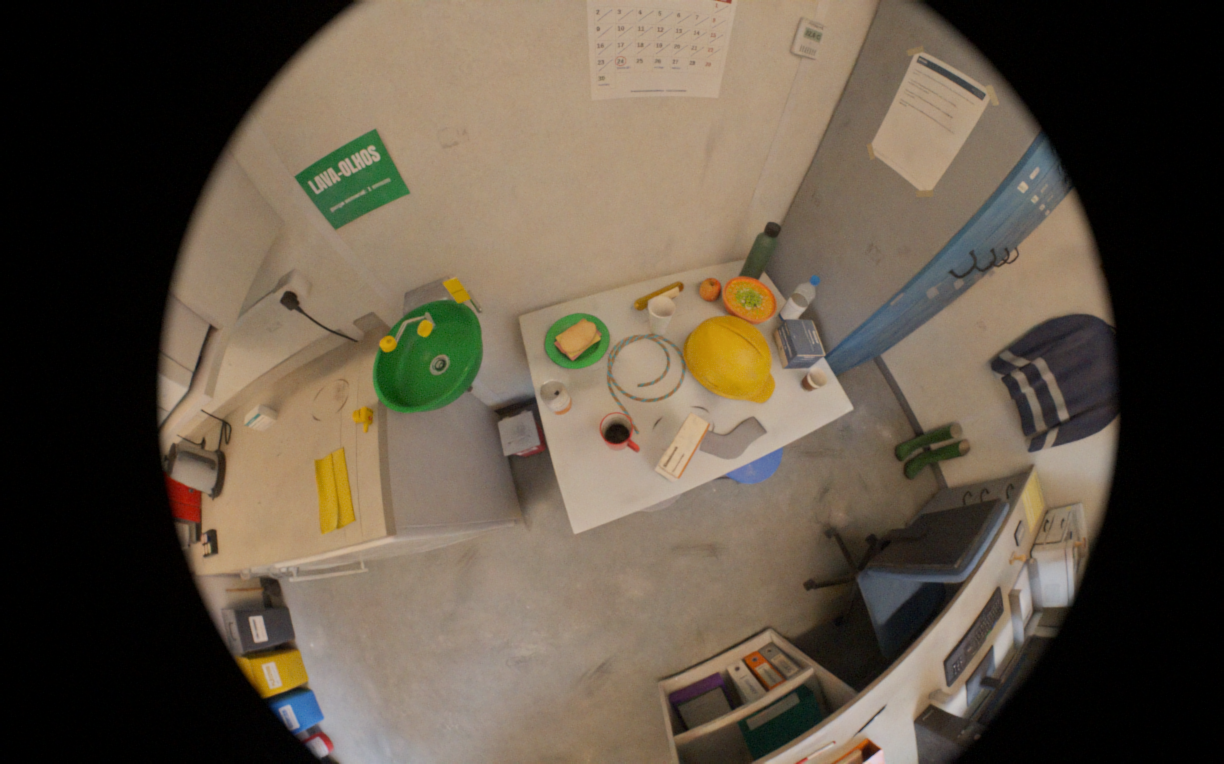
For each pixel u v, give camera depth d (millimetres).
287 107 151
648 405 770
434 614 1064
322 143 248
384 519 471
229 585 583
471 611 1095
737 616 1154
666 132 523
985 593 538
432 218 500
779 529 1321
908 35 218
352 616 974
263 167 195
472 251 621
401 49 201
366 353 617
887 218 546
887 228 558
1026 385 739
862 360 1451
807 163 690
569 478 685
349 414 550
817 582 1213
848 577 1125
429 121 332
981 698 348
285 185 253
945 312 1159
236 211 177
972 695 364
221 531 350
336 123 238
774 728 589
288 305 393
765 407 784
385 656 922
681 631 1124
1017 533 598
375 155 327
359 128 271
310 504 454
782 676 811
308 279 434
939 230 431
